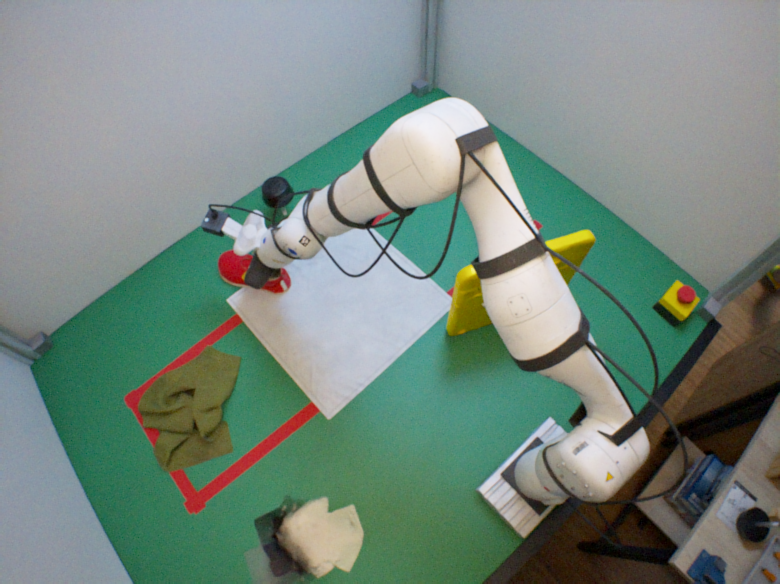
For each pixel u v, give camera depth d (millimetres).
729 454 1394
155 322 1007
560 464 535
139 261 1063
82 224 879
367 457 859
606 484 481
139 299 1037
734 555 847
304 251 684
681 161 854
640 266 1028
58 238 857
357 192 508
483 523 795
